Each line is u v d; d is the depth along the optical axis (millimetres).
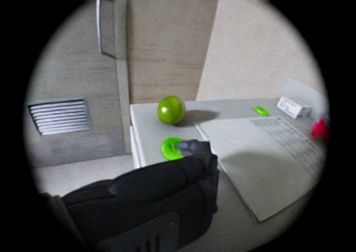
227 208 157
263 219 142
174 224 63
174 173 71
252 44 641
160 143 233
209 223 88
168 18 769
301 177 202
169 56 916
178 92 1115
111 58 784
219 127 293
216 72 933
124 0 625
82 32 643
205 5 787
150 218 59
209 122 304
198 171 77
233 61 778
